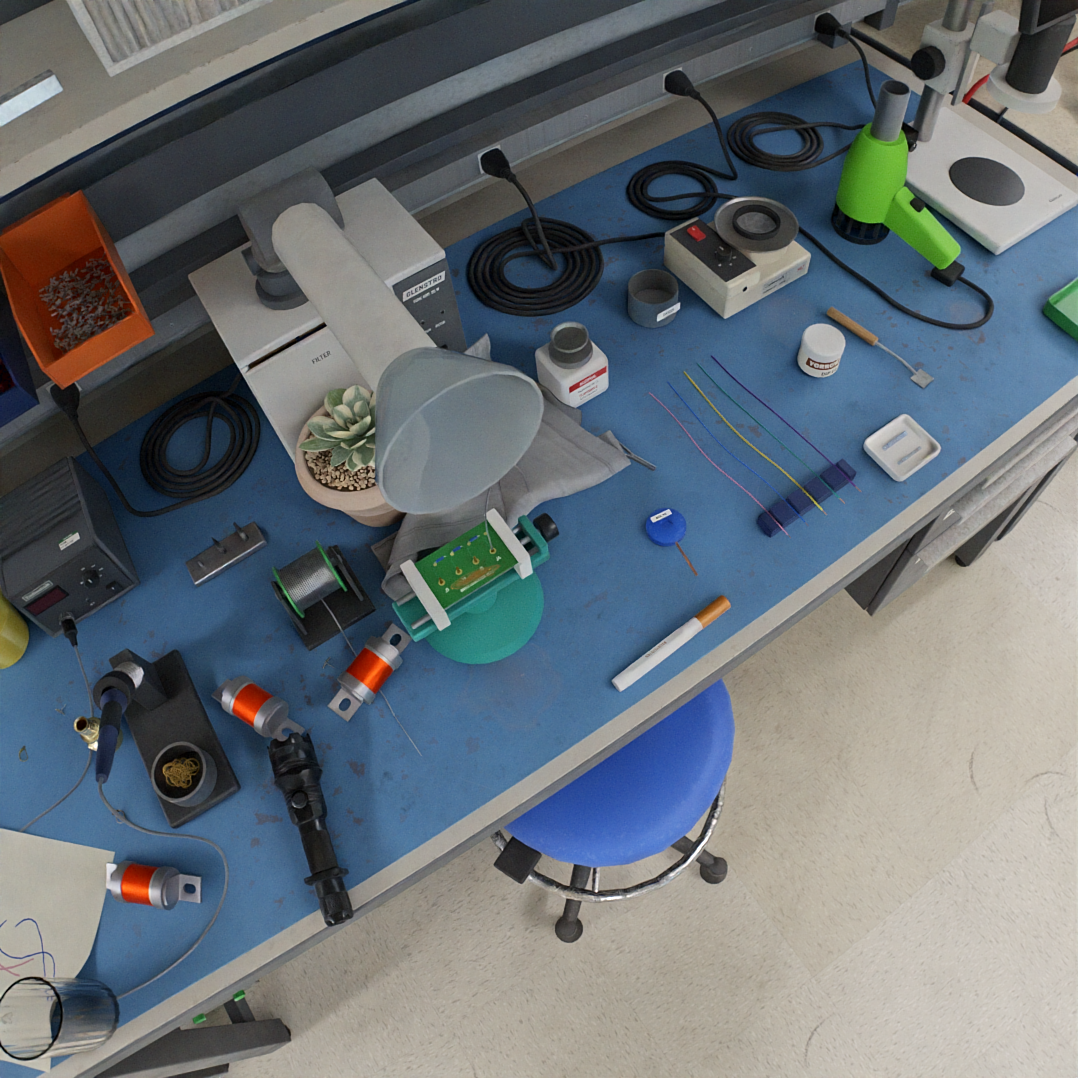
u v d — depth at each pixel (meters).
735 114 1.180
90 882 0.718
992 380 0.903
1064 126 1.131
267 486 0.921
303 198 0.540
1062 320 0.923
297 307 0.775
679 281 1.015
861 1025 1.336
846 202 0.984
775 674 1.679
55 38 0.623
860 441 0.878
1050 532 1.768
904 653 1.671
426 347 0.466
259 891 0.707
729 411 0.912
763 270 0.959
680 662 0.779
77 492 0.831
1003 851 1.453
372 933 1.500
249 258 0.730
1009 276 0.980
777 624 0.791
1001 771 1.528
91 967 0.679
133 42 0.562
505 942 1.474
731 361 0.946
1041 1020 1.298
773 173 1.105
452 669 0.797
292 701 0.794
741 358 0.947
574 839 0.996
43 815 0.753
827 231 1.040
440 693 0.786
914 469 0.842
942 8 1.318
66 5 0.656
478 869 1.546
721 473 0.875
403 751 0.761
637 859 1.001
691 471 0.879
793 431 0.892
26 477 0.971
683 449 0.893
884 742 1.587
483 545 0.754
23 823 0.751
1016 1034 1.293
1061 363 0.907
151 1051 0.951
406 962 1.469
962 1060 1.284
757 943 1.430
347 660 0.811
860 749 1.586
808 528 0.834
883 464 0.851
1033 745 1.544
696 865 1.512
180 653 0.830
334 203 0.549
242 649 0.826
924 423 0.882
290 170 0.970
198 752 0.735
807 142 1.126
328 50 0.875
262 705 0.753
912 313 0.954
